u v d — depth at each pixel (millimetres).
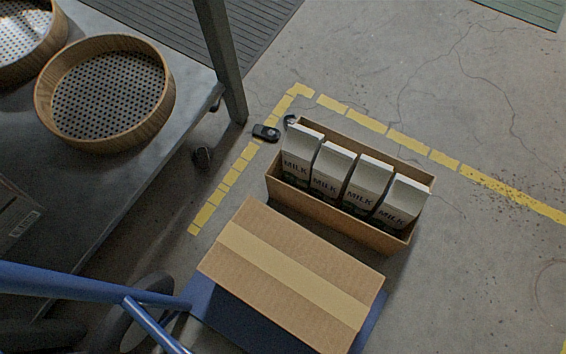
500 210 881
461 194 896
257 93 1010
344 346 592
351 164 717
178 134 760
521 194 895
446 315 793
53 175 727
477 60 1047
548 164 925
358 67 1041
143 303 541
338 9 1123
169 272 831
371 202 750
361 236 799
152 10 1123
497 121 972
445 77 1026
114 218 693
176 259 842
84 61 822
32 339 619
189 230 867
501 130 962
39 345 646
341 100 1000
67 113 771
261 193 901
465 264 834
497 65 1040
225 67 739
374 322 783
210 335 782
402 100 999
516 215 876
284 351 762
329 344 594
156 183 913
